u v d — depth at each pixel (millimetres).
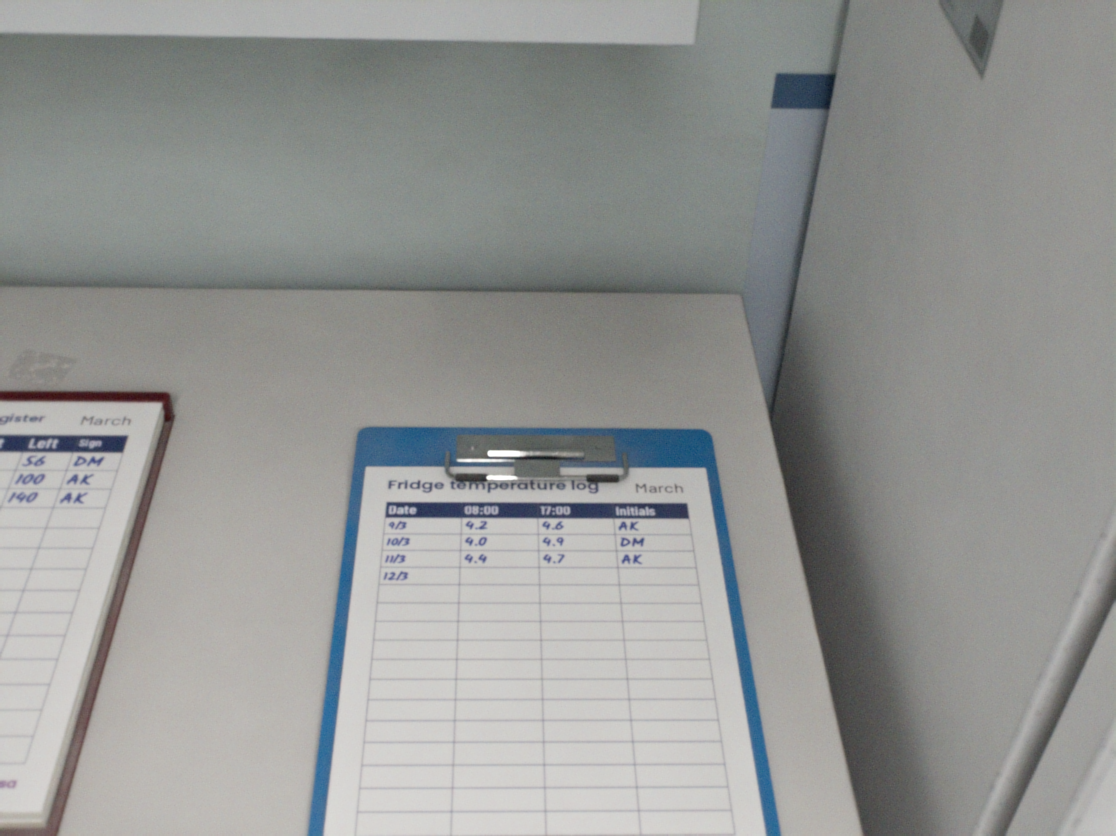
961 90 622
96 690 694
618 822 642
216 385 884
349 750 668
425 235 972
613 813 645
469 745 672
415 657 713
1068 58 505
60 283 992
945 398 641
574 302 966
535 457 829
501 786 655
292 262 985
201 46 872
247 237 970
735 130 922
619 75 893
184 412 863
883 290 745
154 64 879
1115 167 466
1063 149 509
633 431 858
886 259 740
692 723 686
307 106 902
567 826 639
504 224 968
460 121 912
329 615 739
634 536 785
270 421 859
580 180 945
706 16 867
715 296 977
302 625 733
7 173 930
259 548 775
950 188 636
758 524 803
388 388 887
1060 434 510
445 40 556
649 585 757
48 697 671
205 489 810
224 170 933
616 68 889
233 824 640
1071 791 507
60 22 546
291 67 883
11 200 944
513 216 963
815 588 899
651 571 765
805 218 970
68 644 696
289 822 642
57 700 669
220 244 973
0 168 927
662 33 555
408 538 778
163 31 549
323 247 977
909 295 698
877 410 755
